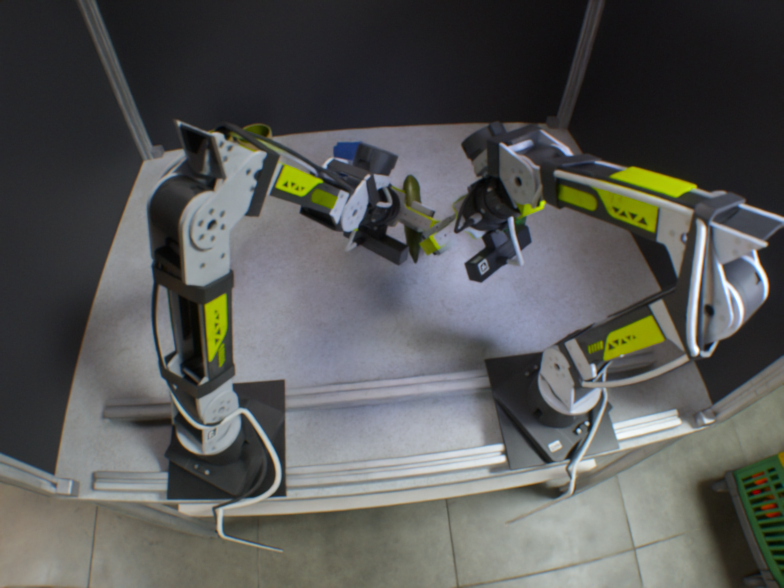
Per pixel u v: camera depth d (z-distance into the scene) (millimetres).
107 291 831
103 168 869
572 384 541
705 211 279
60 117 690
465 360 752
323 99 1052
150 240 382
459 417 693
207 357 453
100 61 819
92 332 774
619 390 716
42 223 649
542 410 611
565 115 1123
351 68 990
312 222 937
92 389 705
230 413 543
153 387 713
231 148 347
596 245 909
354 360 751
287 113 1071
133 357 746
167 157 1086
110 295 825
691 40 620
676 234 315
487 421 689
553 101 1116
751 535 1068
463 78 1042
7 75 540
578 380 520
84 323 775
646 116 805
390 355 757
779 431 1383
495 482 1124
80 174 774
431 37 942
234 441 559
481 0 869
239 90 994
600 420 649
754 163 546
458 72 1027
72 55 708
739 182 586
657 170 803
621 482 1322
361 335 779
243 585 1144
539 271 865
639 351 725
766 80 494
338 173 621
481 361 751
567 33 944
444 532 1253
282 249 893
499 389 666
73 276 747
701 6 577
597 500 1292
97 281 837
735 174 591
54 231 687
